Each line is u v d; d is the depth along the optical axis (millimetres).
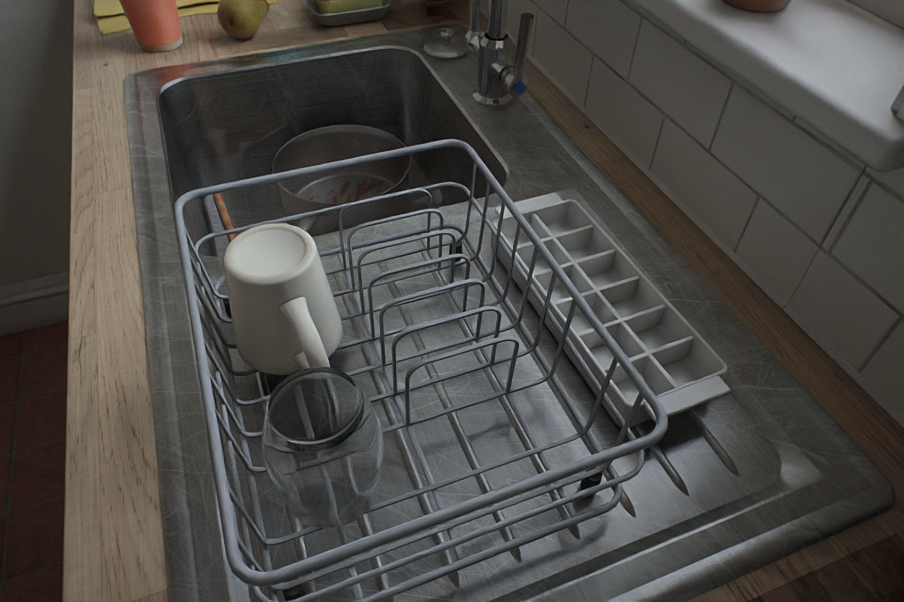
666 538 444
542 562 436
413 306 598
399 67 974
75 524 446
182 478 468
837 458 488
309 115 979
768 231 593
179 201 513
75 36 964
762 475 484
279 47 950
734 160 610
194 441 489
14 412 1580
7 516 1399
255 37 972
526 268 585
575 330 573
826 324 558
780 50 524
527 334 542
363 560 411
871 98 471
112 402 515
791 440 498
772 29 551
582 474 454
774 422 509
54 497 1430
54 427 1552
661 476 482
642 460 409
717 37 555
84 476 471
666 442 502
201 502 455
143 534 442
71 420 503
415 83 973
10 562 1329
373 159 562
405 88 991
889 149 438
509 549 417
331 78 955
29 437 1533
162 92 859
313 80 947
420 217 679
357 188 990
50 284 1702
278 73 922
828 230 531
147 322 570
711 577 423
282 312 468
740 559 432
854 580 427
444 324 584
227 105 924
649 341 565
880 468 485
